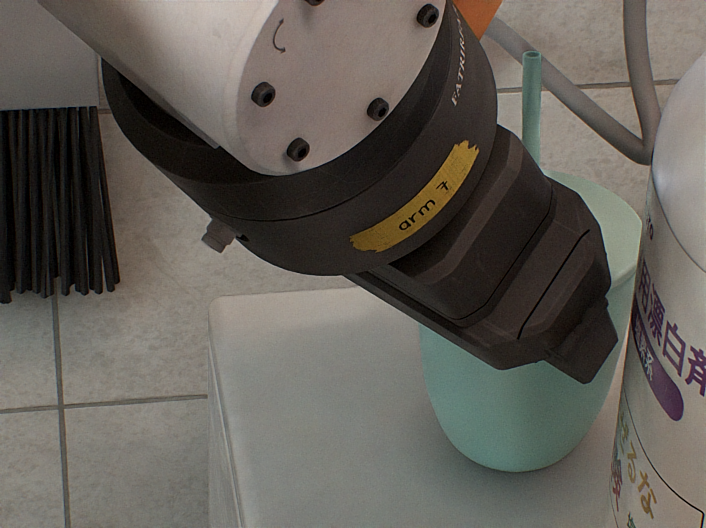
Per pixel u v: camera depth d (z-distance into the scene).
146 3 0.429
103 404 0.916
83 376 0.906
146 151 0.512
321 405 0.758
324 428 0.747
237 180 0.500
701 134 0.529
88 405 0.915
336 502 0.713
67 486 0.939
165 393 0.918
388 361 0.782
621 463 0.604
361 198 0.518
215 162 0.500
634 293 0.587
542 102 0.865
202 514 0.961
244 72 0.416
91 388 0.910
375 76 0.451
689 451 0.551
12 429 0.916
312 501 0.713
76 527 0.953
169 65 0.430
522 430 0.696
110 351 0.901
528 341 0.597
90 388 0.910
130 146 0.845
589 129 0.876
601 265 0.603
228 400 0.762
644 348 0.571
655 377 0.562
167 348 0.905
